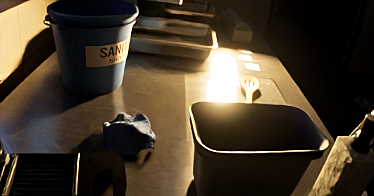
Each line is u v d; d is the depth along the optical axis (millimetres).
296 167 430
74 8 764
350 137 457
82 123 617
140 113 623
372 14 3277
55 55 921
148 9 1646
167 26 1245
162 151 573
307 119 479
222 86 866
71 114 640
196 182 481
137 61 953
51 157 459
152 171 519
